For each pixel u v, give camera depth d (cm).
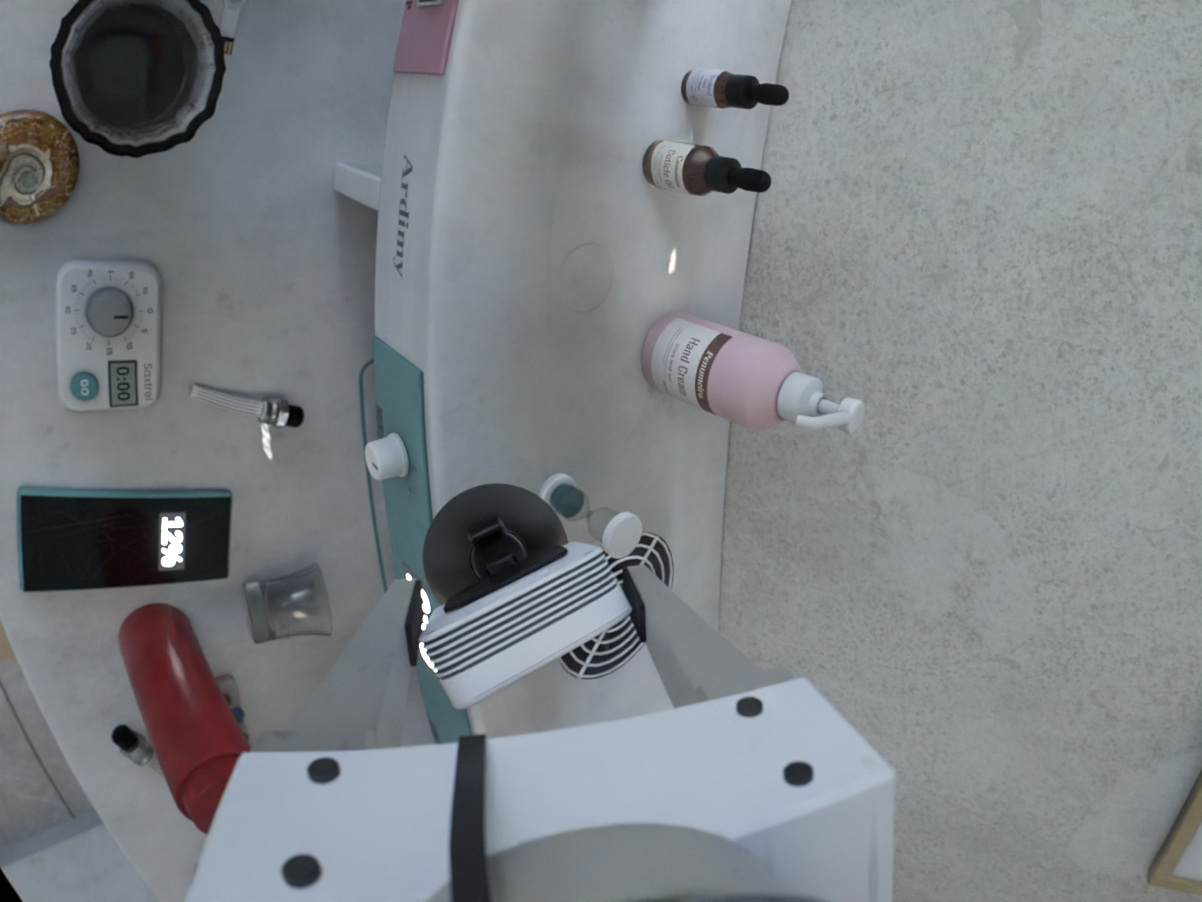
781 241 48.5
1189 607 39.0
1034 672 42.5
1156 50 39.6
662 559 44.7
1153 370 39.9
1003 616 43.2
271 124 26.4
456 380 25.4
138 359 18.2
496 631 14.0
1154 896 39.0
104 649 13.7
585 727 9.1
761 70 46.0
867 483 46.5
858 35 46.3
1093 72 40.9
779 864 7.8
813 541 48.2
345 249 32.8
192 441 22.1
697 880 5.8
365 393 35.0
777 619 49.7
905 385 45.4
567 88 29.6
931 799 45.5
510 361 28.6
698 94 37.5
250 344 26.3
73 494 13.8
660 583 18.5
